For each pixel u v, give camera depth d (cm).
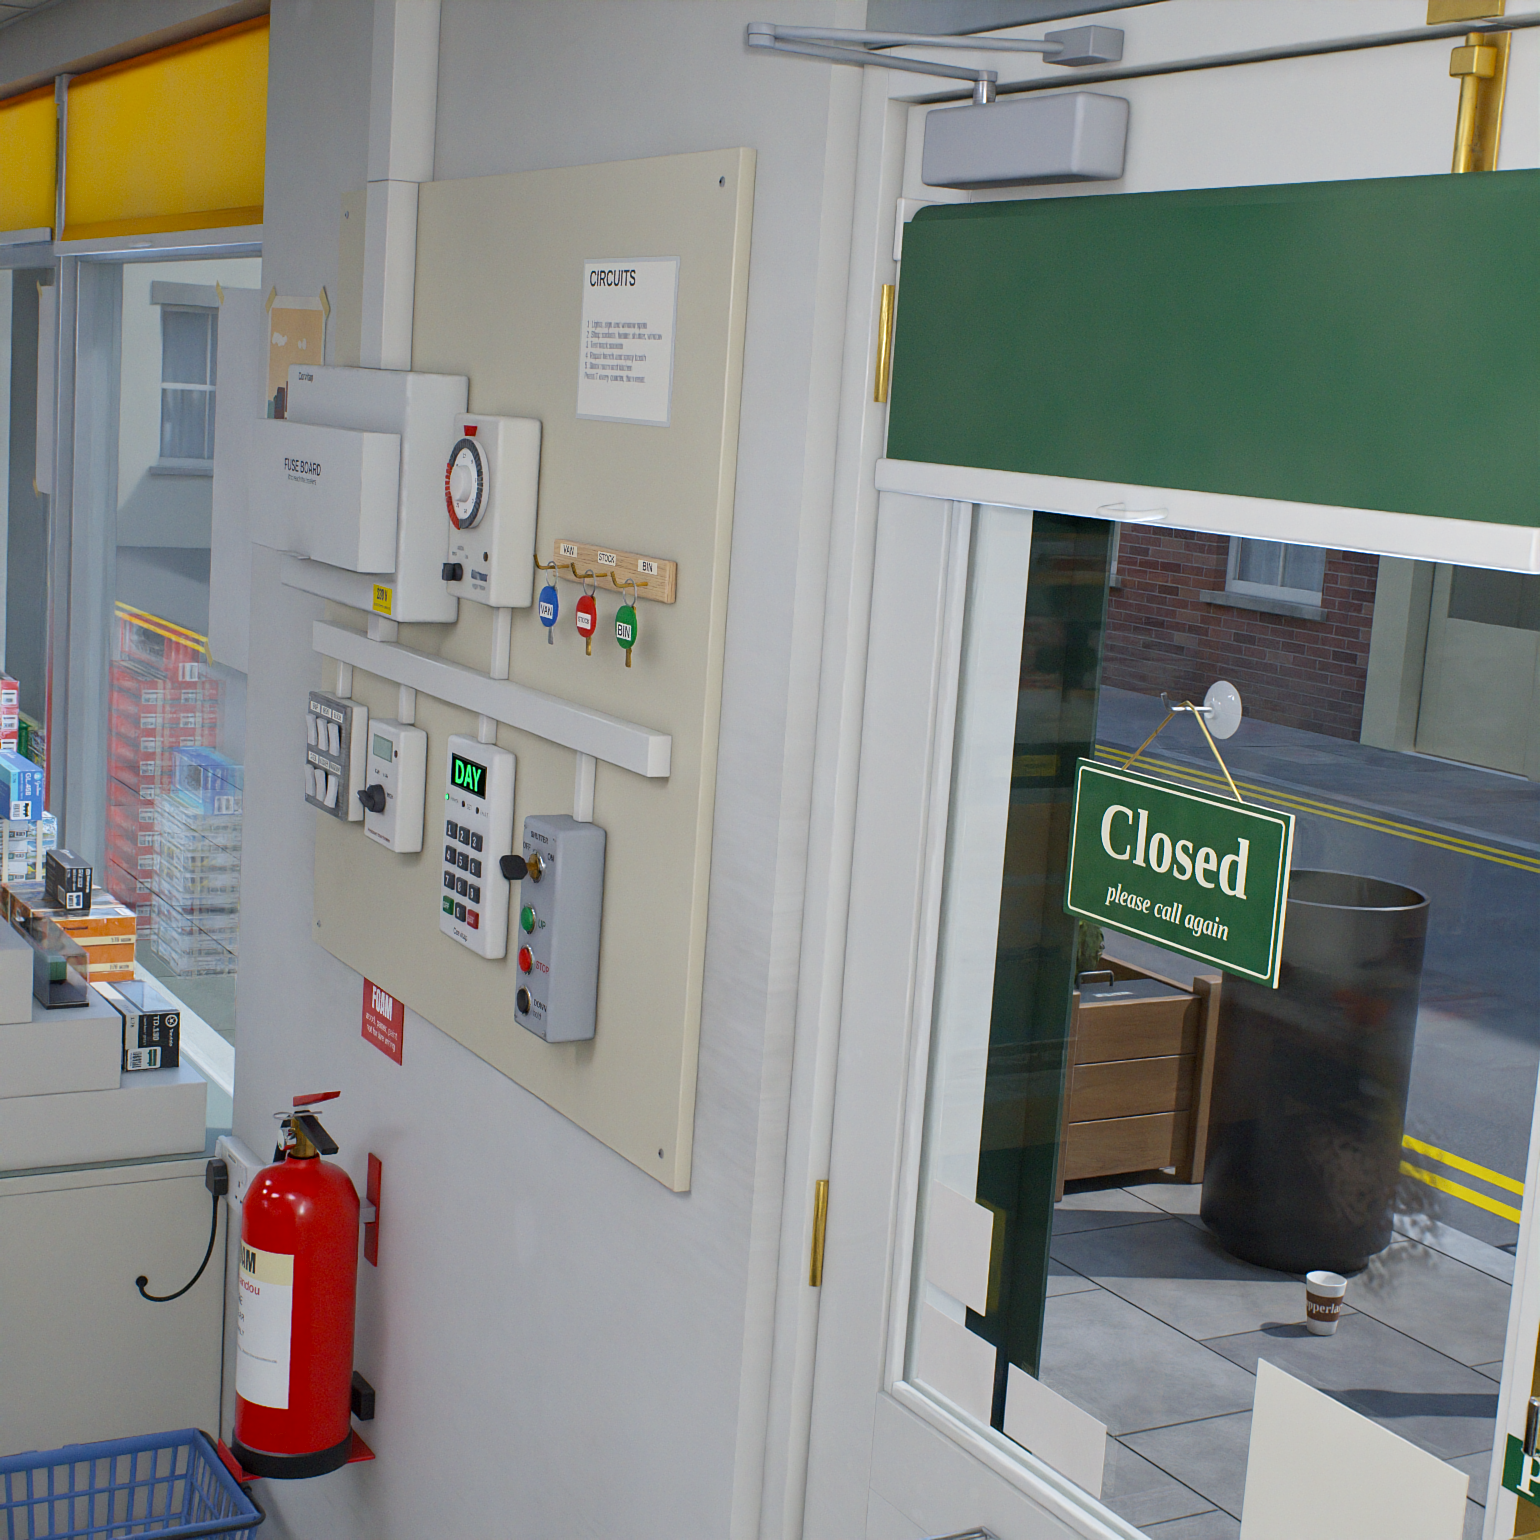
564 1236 256.4
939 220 189.4
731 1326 224.3
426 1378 292.0
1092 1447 187.6
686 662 225.9
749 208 216.5
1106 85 180.1
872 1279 211.9
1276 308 155.7
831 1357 218.3
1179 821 171.8
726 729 223.1
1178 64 171.6
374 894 299.5
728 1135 224.1
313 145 319.6
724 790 223.6
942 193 199.3
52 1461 348.0
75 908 392.6
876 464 196.1
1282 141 163.5
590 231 242.3
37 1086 346.5
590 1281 250.9
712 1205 227.1
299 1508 334.9
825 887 213.9
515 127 262.3
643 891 234.6
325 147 315.6
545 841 241.2
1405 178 147.9
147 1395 359.6
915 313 192.6
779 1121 220.2
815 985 215.7
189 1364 362.1
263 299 339.1
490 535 253.2
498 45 265.9
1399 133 154.0
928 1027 206.2
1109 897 179.0
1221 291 160.4
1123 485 168.3
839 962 215.2
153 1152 356.8
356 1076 311.6
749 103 217.2
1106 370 171.3
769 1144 220.1
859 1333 214.0
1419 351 144.8
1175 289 164.5
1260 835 164.3
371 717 299.3
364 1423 311.4
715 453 220.2
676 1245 233.7
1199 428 162.6
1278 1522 168.9
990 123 184.9
